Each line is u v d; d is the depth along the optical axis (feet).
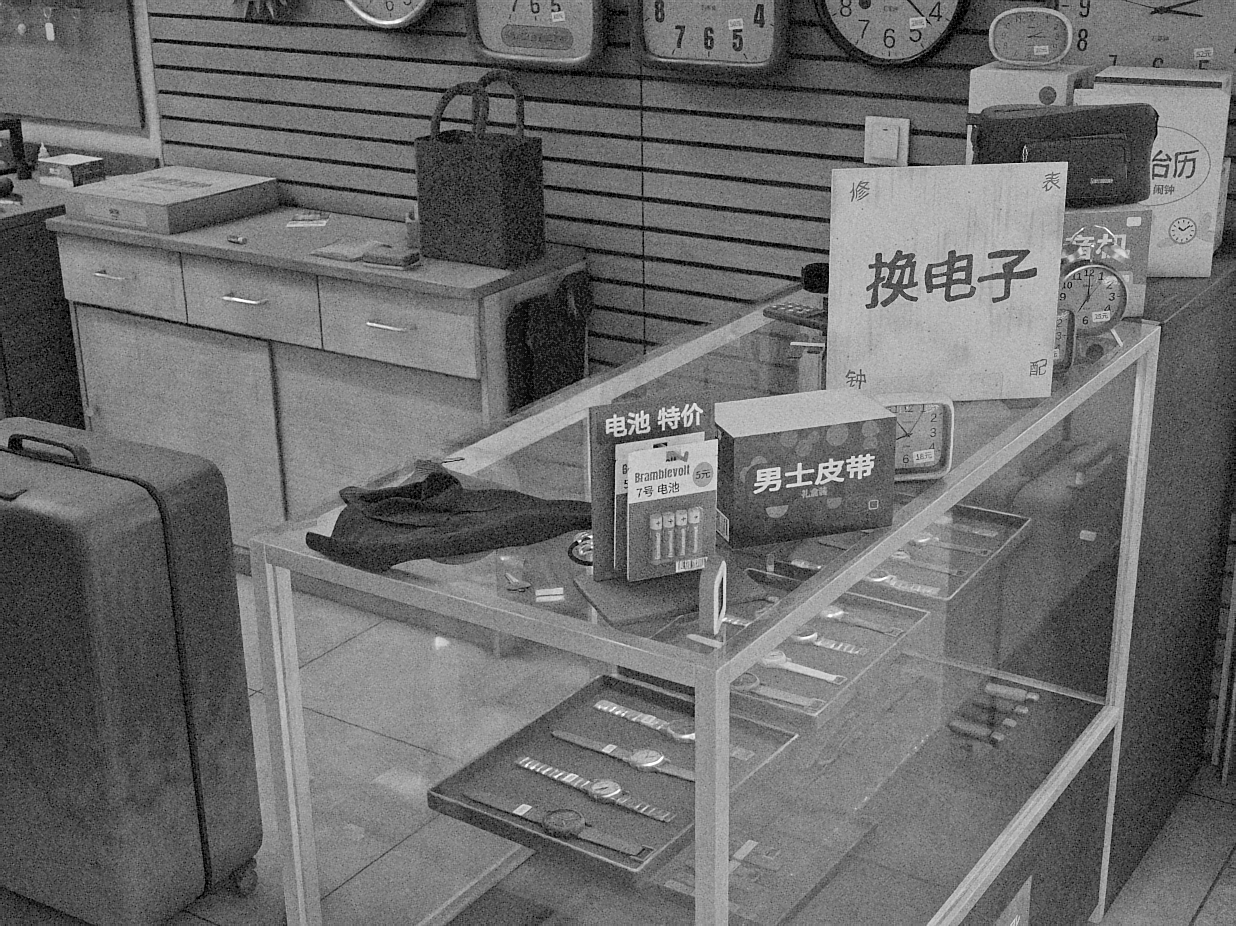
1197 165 8.254
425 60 11.965
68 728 8.114
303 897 6.041
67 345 13.554
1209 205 8.315
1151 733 8.986
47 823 8.447
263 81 12.836
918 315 6.519
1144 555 8.210
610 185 11.386
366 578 5.323
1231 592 9.860
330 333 11.544
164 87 13.440
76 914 8.576
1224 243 9.102
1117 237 7.658
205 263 12.016
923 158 10.096
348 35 12.243
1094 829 8.412
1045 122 7.566
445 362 11.048
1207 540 9.257
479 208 11.055
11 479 8.075
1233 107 9.040
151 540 7.960
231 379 12.332
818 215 10.595
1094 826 8.402
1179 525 8.678
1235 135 9.078
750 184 10.795
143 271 12.405
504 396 11.160
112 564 7.771
